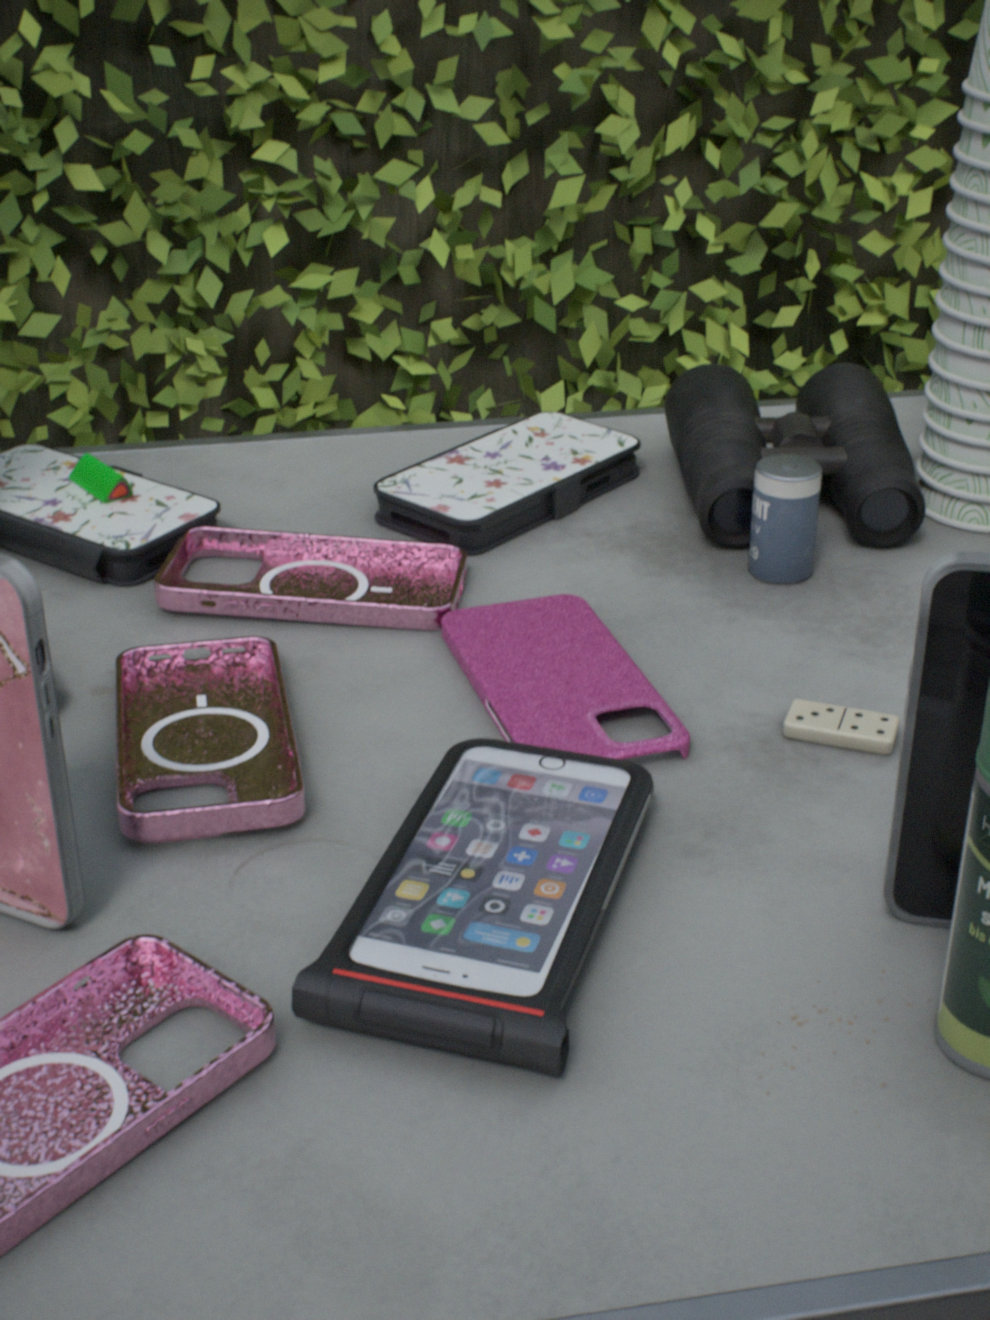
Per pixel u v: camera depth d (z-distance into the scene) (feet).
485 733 2.561
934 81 4.640
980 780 1.815
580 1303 1.667
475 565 3.042
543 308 4.803
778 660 2.752
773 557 2.957
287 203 4.582
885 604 2.919
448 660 2.750
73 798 2.411
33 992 2.057
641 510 3.243
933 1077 1.936
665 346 5.150
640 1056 1.964
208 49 4.544
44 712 1.991
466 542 3.067
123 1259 1.712
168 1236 1.737
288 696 2.652
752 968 2.098
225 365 4.954
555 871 2.163
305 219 4.652
